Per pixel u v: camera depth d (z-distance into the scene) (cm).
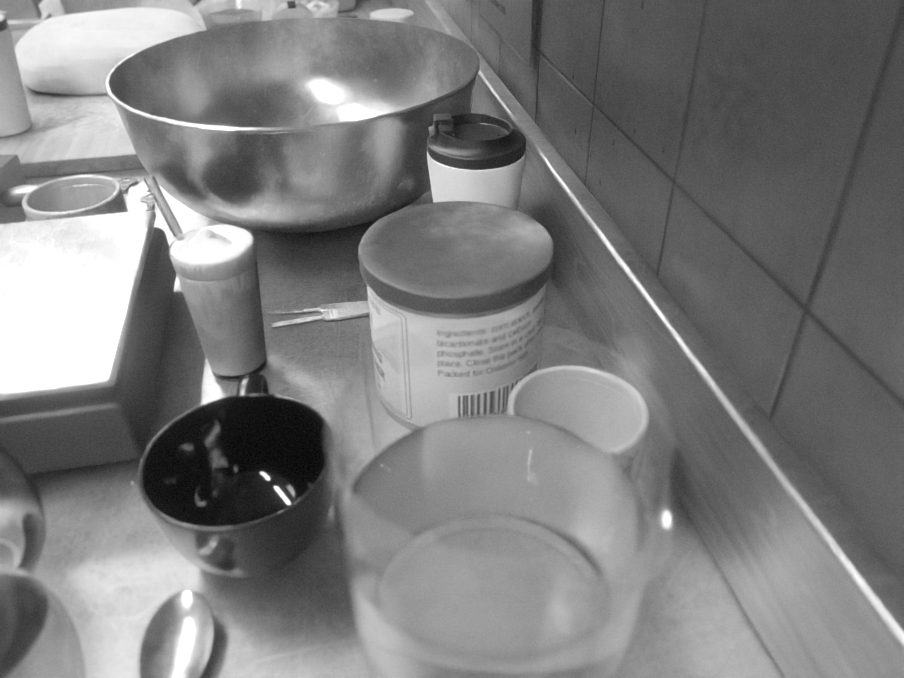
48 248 60.8
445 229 53.2
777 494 37.4
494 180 62.2
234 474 48.5
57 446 49.0
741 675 39.3
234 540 39.1
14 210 78.9
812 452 38.2
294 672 39.7
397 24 88.3
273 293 69.2
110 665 40.1
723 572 44.1
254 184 65.2
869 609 31.6
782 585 38.0
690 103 45.8
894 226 30.8
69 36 105.7
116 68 75.0
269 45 90.6
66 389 47.2
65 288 55.9
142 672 39.0
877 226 31.7
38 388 46.8
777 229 38.7
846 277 34.0
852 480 35.4
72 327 51.9
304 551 43.6
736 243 42.7
